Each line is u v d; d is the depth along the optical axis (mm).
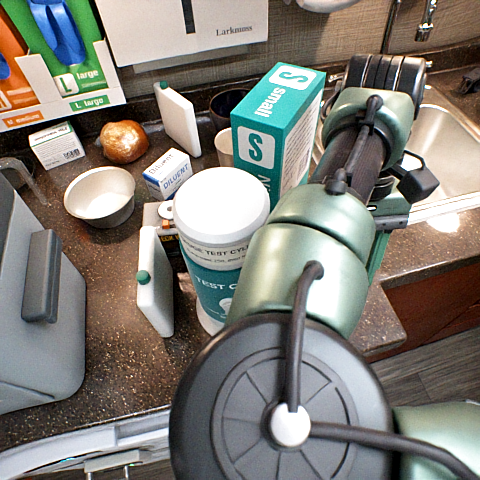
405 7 681
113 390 415
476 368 1234
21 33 498
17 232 333
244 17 525
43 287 322
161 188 562
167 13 492
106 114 698
